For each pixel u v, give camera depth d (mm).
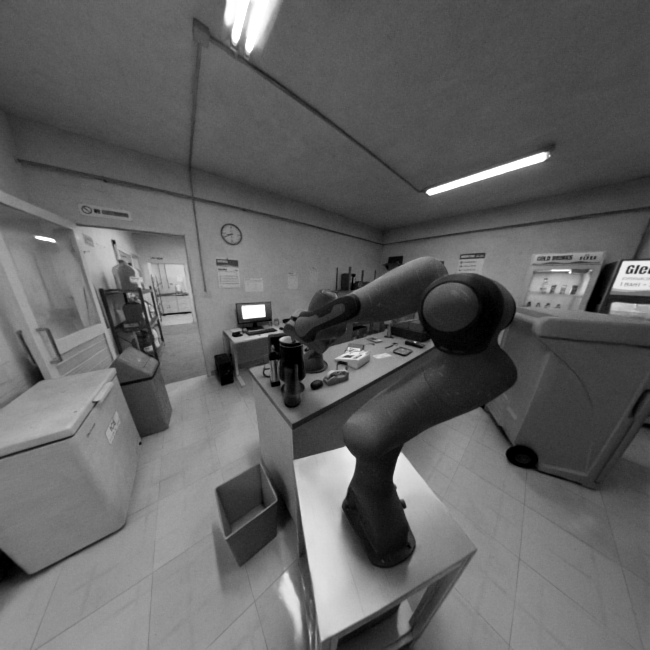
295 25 825
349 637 572
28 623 623
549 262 2077
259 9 724
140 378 1468
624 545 868
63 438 735
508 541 930
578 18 717
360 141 1608
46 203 1434
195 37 837
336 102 1237
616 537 904
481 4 715
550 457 1265
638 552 835
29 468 672
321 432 887
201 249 2259
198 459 1410
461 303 212
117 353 2589
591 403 1083
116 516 910
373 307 390
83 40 840
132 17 771
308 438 834
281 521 1042
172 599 731
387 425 348
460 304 213
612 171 1715
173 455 1430
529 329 1420
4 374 964
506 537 948
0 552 744
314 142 1636
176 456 1423
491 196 2471
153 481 1222
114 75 1020
